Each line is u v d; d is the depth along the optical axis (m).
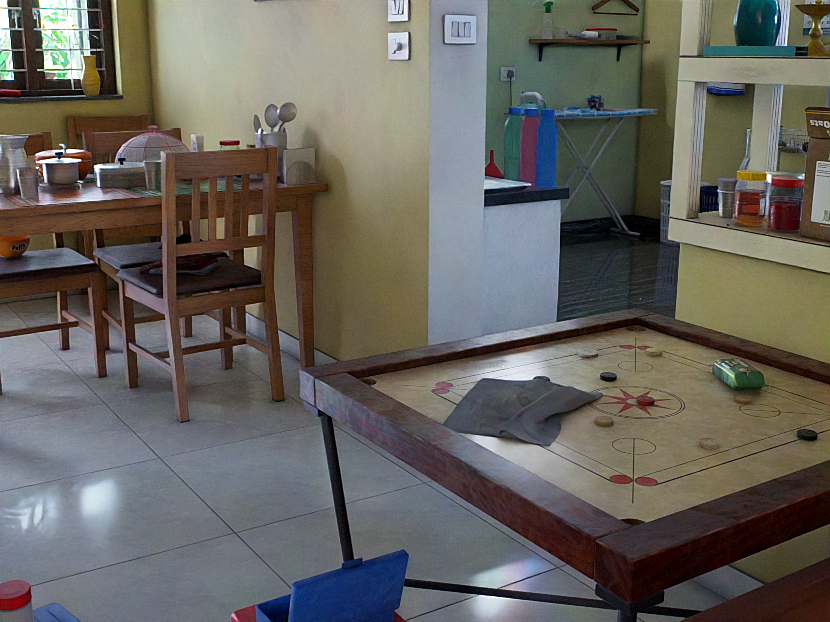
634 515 1.317
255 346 3.747
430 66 3.076
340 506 1.913
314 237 3.891
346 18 3.459
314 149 3.711
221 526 2.685
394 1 3.168
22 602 1.292
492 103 6.474
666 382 1.850
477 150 3.238
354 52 3.444
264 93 4.100
